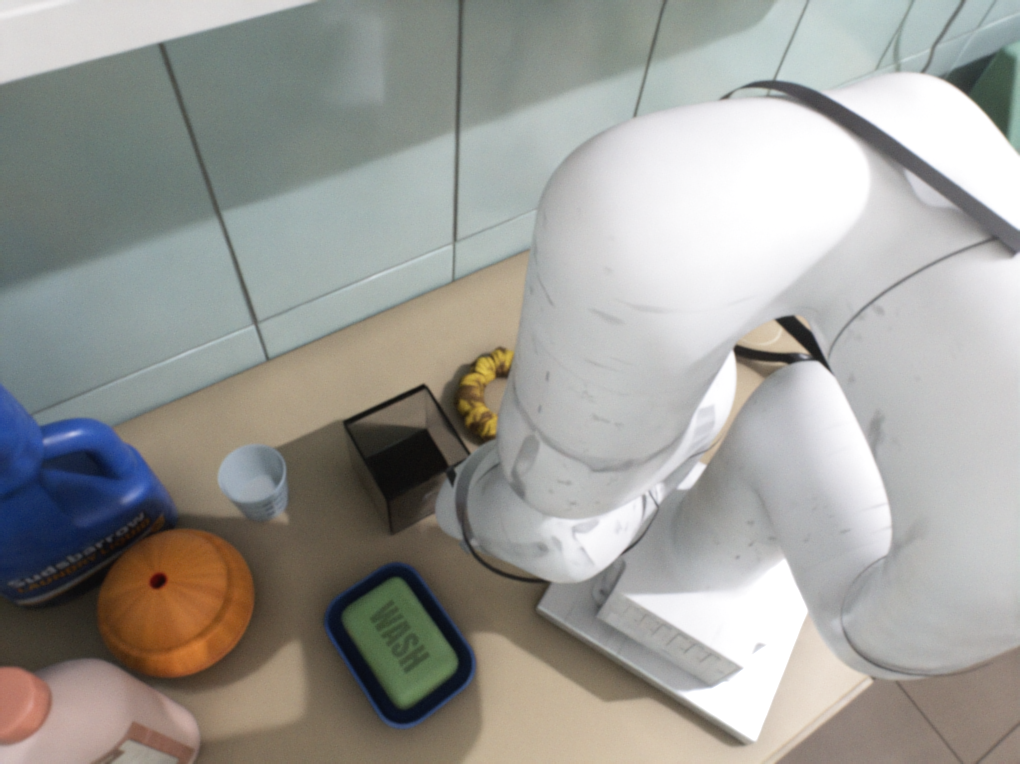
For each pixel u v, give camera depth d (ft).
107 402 2.184
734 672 1.828
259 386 2.370
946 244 0.718
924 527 0.731
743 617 1.838
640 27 2.215
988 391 0.664
